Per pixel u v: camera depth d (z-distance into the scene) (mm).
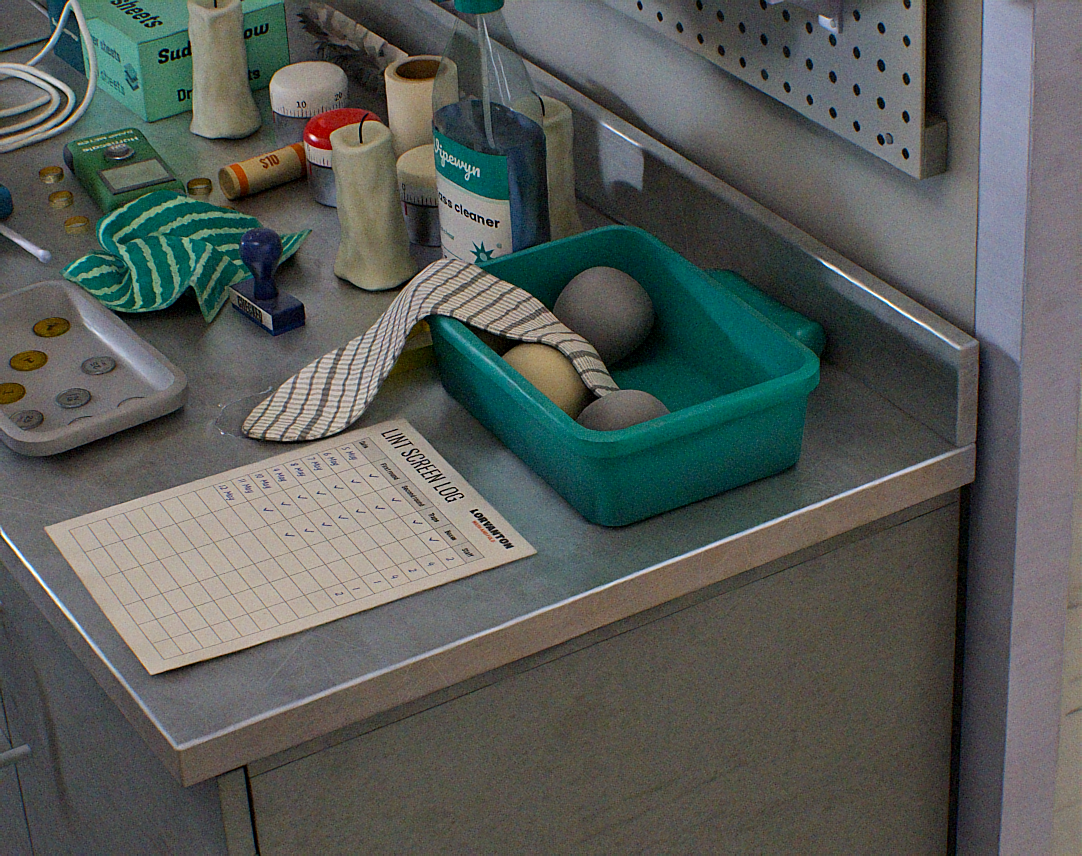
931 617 1817
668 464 1671
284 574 1661
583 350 1761
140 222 2002
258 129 2222
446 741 1639
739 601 1716
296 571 1663
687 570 1663
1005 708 1830
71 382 1874
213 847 1615
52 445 1780
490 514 1706
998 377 1717
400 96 2045
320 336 1917
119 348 1899
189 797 1626
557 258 1857
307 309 1952
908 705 1844
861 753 1840
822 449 1751
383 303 1953
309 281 1989
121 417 1800
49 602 1667
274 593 1644
